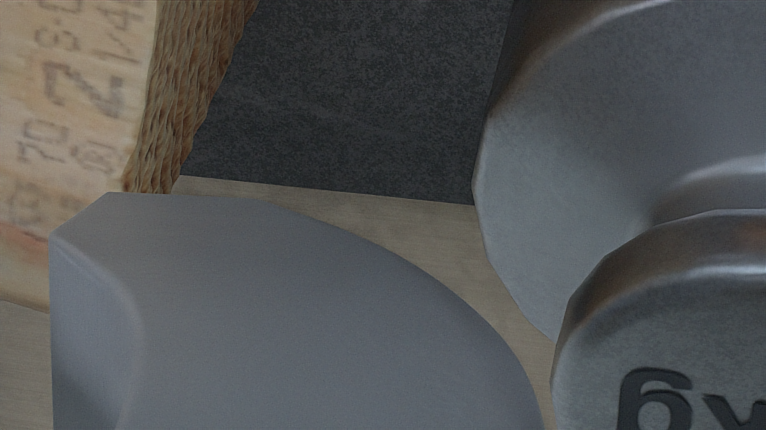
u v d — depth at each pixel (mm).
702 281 152
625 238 181
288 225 107
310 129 276
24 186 168
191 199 119
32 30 156
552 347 300
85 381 91
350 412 66
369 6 257
